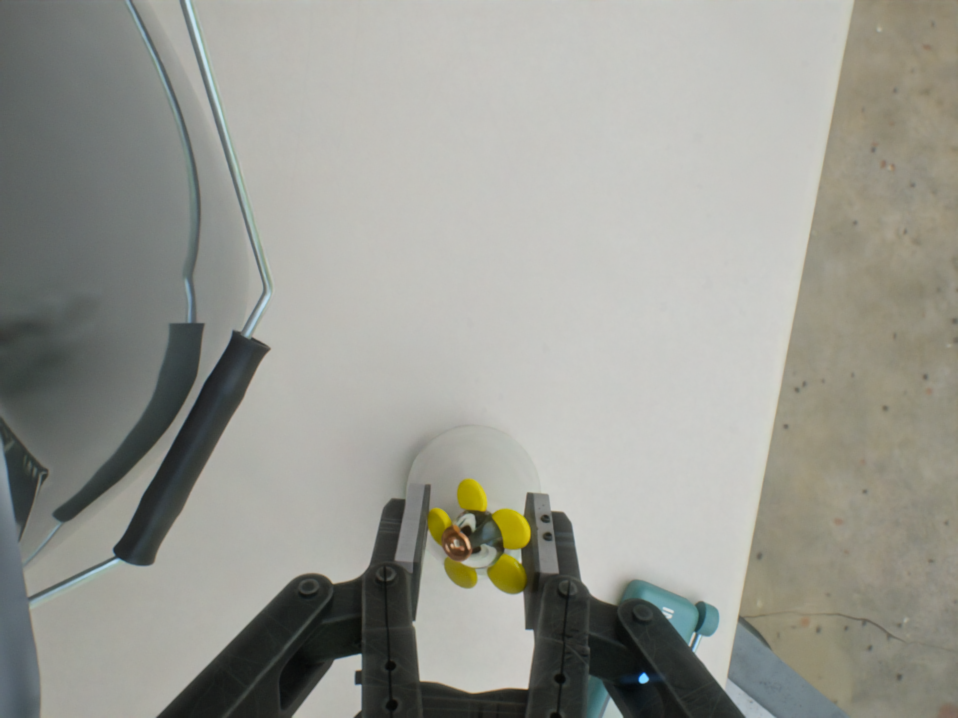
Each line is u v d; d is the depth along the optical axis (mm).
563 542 191
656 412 337
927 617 1110
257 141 328
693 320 338
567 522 199
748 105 341
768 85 341
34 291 97
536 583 175
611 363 336
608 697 316
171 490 220
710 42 340
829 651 1101
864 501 1106
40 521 139
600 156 336
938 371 1114
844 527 1104
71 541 322
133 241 131
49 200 97
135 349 146
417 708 129
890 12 1113
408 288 331
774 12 342
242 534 326
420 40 332
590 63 337
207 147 201
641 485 337
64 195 101
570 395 335
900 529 1109
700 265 339
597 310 336
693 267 339
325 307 329
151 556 224
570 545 190
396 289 331
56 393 114
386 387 330
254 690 137
